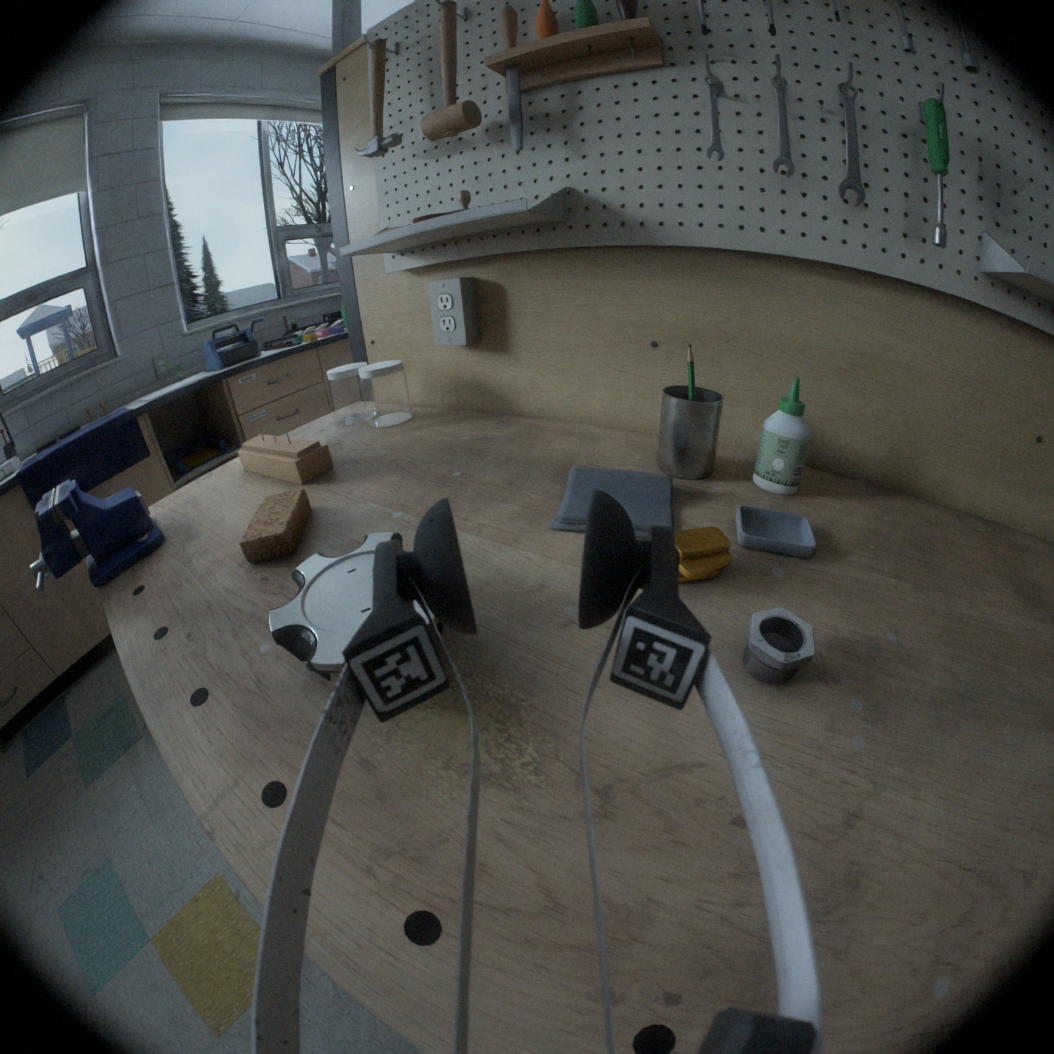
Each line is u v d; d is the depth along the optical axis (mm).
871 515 385
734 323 459
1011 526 331
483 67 363
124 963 280
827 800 158
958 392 323
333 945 115
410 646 85
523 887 148
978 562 289
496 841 169
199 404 1687
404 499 476
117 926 353
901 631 244
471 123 384
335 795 188
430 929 129
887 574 301
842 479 462
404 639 83
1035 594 227
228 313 1802
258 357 1541
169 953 361
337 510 465
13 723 679
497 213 400
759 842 50
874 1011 52
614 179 404
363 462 583
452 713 238
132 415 1056
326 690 252
